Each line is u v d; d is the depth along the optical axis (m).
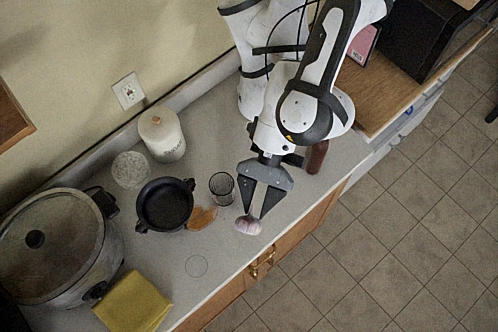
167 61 1.046
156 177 1.135
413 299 1.849
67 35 0.770
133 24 0.870
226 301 1.587
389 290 1.869
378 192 2.064
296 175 1.129
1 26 0.657
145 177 1.136
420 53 1.206
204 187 1.120
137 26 0.883
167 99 1.131
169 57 1.039
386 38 1.282
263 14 0.857
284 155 0.875
